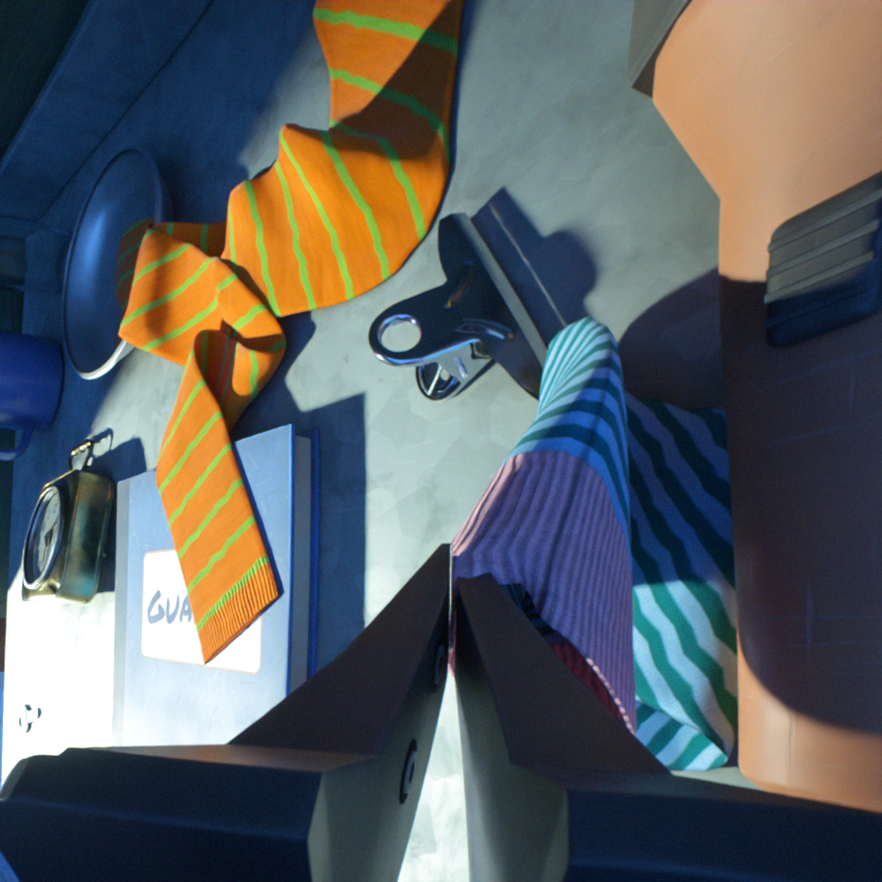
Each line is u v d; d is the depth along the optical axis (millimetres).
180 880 58
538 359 172
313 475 277
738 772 133
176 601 351
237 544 298
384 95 221
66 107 432
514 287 184
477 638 85
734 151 106
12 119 473
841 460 95
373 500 249
